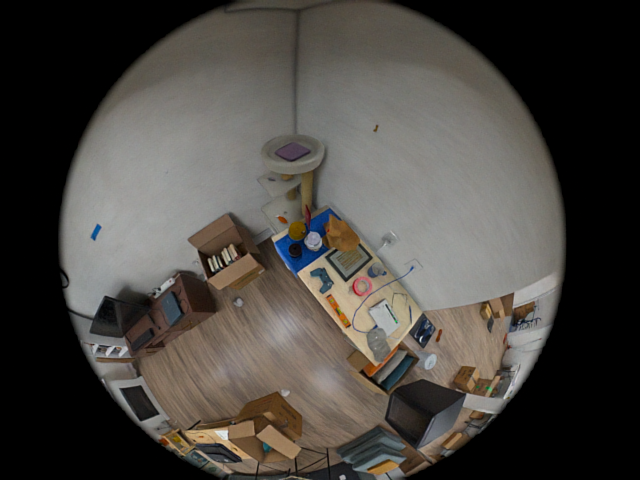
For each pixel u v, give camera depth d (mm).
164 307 828
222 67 293
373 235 951
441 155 347
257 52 304
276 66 433
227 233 1186
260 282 1584
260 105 616
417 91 251
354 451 463
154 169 458
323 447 631
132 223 503
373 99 399
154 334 724
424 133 349
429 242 597
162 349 1019
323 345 1334
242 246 1415
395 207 677
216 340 1249
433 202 483
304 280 900
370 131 525
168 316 803
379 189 699
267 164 674
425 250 641
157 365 865
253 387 1055
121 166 263
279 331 1375
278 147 755
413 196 554
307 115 736
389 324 763
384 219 789
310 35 249
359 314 823
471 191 314
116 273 495
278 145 764
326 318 1460
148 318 780
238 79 404
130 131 197
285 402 972
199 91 335
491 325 1222
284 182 989
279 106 687
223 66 291
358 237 996
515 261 203
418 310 829
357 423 848
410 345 1309
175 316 817
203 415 679
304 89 591
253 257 1186
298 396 1051
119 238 446
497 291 303
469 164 272
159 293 892
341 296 868
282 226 1189
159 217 669
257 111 639
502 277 273
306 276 911
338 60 331
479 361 964
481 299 397
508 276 242
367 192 782
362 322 802
